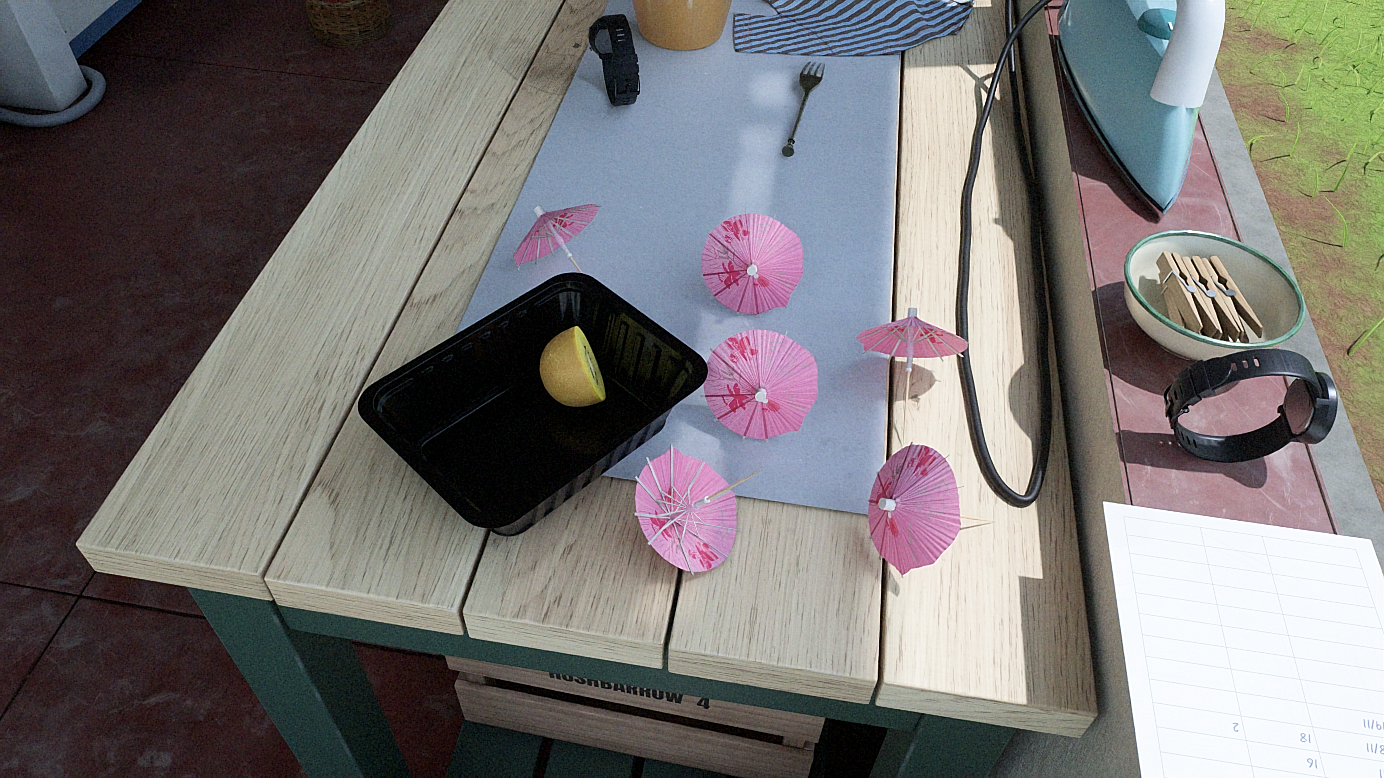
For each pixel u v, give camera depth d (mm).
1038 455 680
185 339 1816
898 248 833
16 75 2232
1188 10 717
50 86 2243
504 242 816
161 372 1759
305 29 2579
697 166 895
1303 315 623
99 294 1889
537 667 704
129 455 1634
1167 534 559
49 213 2046
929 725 664
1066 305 772
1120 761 538
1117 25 818
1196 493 582
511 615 591
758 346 654
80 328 1826
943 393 722
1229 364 554
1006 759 760
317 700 798
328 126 2286
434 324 753
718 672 592
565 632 589
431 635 694
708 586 608
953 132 951
